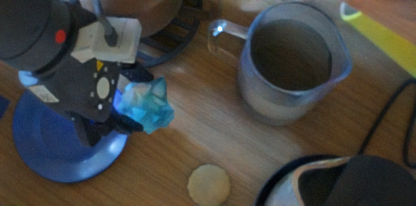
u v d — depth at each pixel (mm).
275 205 658
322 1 791
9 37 481
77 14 561
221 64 796
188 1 817
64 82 546
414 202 535
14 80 786
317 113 782
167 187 755
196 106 781
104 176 757
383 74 796
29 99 763
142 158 764
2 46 488
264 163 764
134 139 769
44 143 761
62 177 738
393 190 536
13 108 777
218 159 765
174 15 734
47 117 769
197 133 773
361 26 449
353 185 538
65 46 541
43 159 747
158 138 770
